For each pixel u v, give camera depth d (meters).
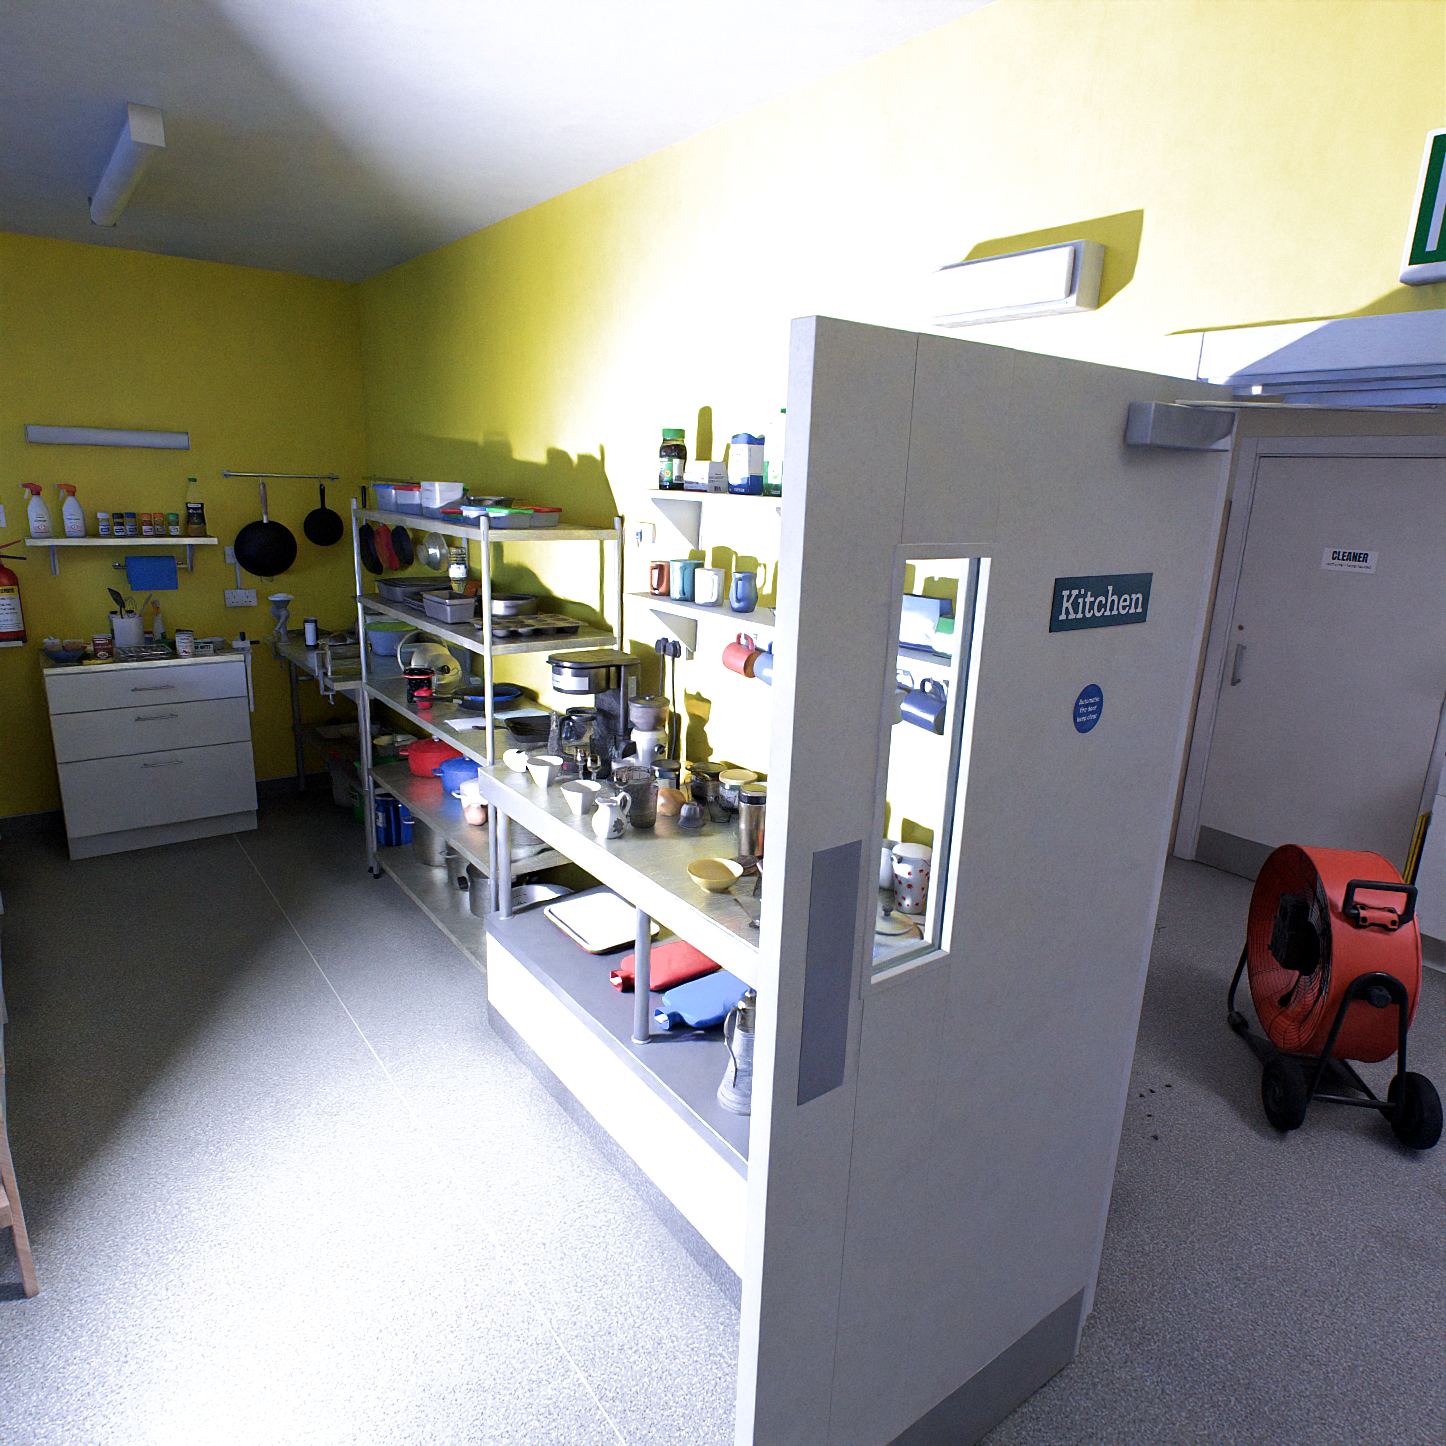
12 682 4.466
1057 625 1.408
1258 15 1.473
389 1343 2.026
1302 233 1.461
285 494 4.979
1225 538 4.516
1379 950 2.706
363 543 5.037
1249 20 1.483
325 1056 2.991
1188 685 1.765
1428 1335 2.143
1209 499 1.589
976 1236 1.675
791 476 1.085
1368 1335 2.137
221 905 3.970
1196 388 1.491
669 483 2.677
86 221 3.860
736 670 2.615
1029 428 1.273
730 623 2.412
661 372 2.866
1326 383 1.502
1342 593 4.158
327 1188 2.450
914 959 1.420
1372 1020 2.727
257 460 4.867
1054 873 1.561
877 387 1.096
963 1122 1.565
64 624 4.535
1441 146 1.277
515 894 3.588
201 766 4.527
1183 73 1.571
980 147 1.893
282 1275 2.184
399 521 3.436
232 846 4.574
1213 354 1.571
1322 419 4.138
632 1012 2.568
